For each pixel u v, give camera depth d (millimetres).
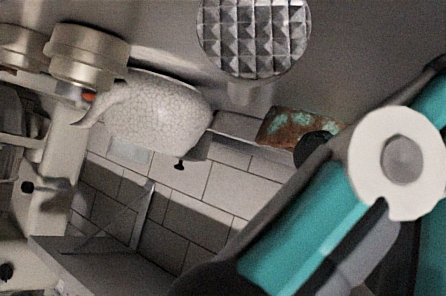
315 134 74
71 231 1220
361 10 123
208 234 909
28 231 1009
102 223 1138
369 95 239
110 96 383
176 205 980
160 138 411
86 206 1196
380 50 154
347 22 137
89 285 739
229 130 649
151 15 206
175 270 948
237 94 246
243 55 114
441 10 101
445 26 110
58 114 1009
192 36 228
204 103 434
